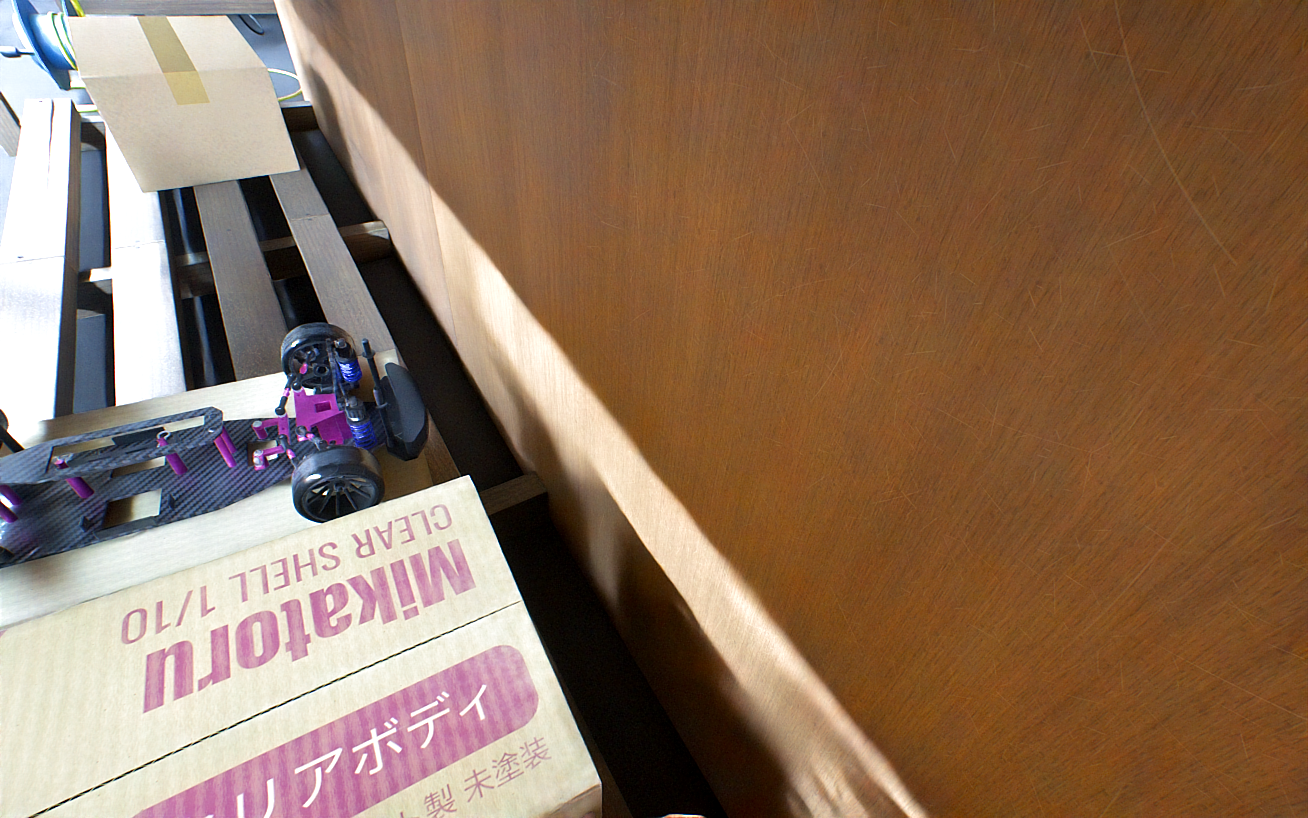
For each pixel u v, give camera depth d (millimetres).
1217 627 175
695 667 533
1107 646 204
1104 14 154
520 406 765
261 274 999
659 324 396
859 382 262
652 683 656
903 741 314
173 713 342
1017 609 230
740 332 324
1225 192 145
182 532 485
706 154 302
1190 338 159
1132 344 170
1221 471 162
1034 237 183
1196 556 174
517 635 386
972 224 198
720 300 331
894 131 211
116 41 1179
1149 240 160
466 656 374
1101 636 205
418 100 728
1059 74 165
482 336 822
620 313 440
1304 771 170
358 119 1123
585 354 523
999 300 198
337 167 1534
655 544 522
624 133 360
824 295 264
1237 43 137
